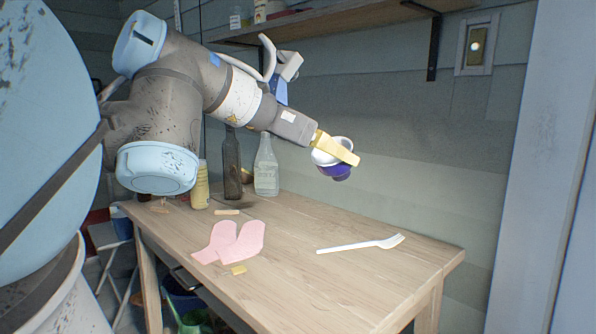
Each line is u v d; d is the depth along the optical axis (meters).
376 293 0.585
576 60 0.572
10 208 0.068
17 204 0.070
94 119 0.102
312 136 0.384
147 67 0.276
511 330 0.723
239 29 0.985
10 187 0.068
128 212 1.000
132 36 0.271
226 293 0.585
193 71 0.294
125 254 1.905
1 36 0.067
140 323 1.578
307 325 0.504
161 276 1.981
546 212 0.640
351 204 1.015
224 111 0.343
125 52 0.270
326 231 0.848
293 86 1.125
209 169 1.684
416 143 0.822
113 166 0.260
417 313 0.722
